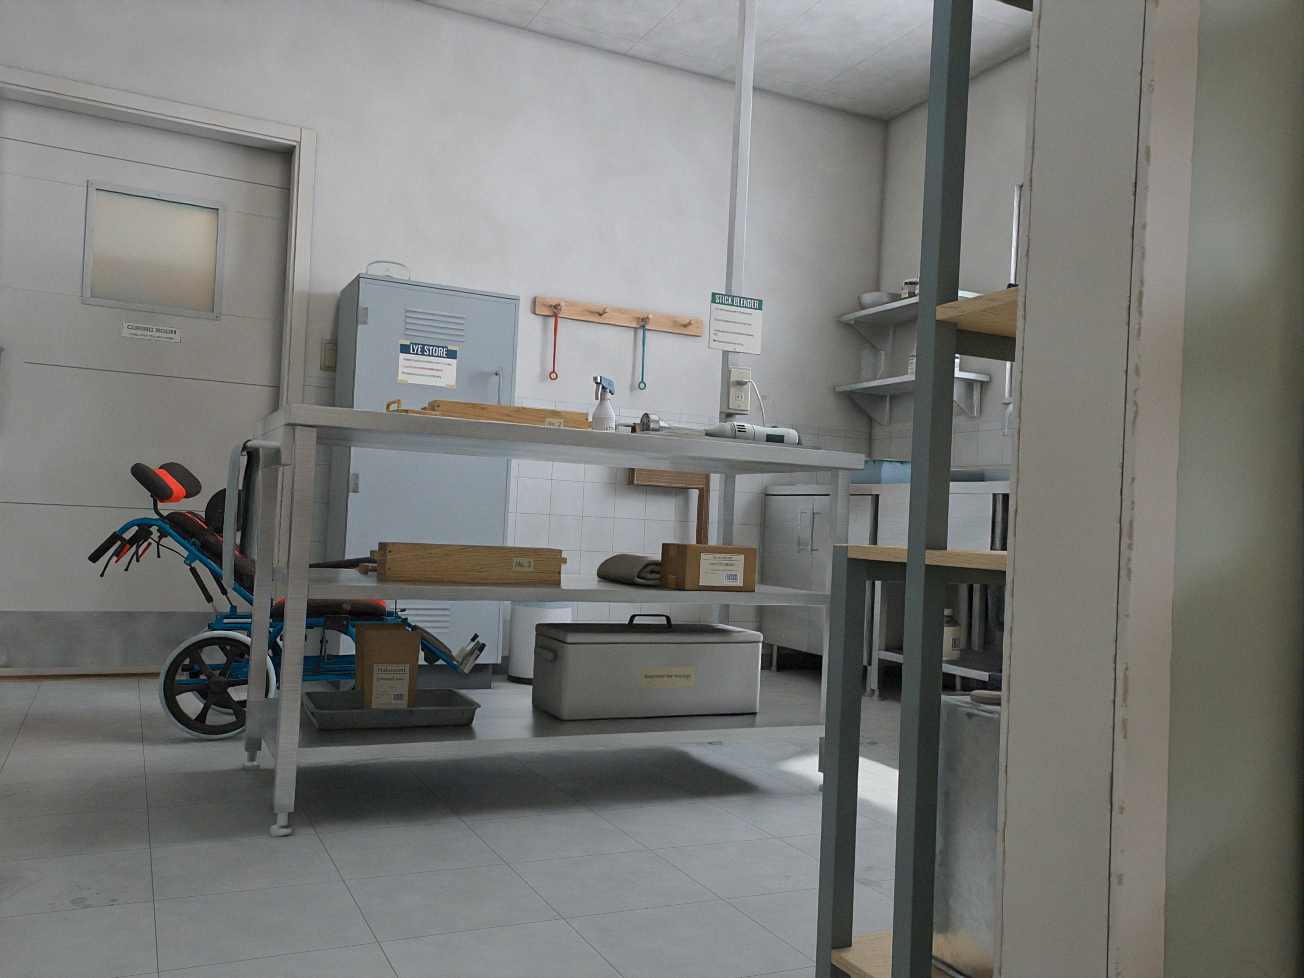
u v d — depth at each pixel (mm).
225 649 3428
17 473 3928
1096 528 961
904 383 4856
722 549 2646
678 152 4928
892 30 4461
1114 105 972
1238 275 1001
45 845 2080
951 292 1355
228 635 3046
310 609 3180
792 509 4902
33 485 3949
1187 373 973
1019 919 1019
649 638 2738
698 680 2798
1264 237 1016
